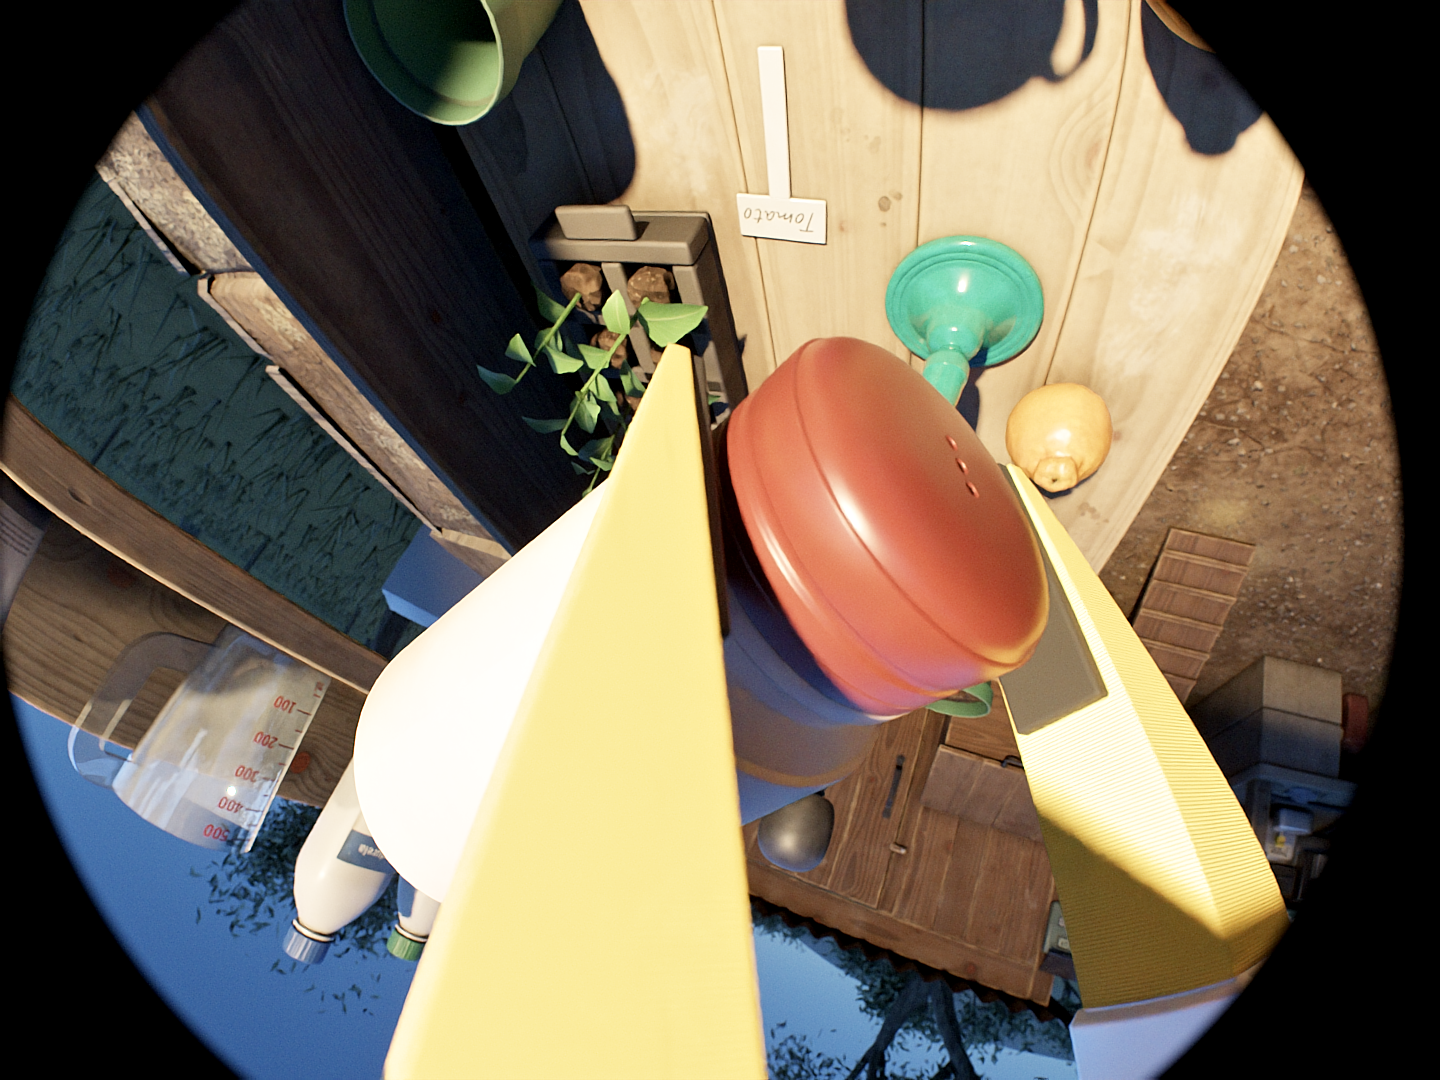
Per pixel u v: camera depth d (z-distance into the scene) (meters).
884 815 1.783
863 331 0.447
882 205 0.359
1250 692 1.941
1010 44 0.259
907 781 1.822
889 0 0.264
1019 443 0.405
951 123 0.303
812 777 0.066
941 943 1.592
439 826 0.088
